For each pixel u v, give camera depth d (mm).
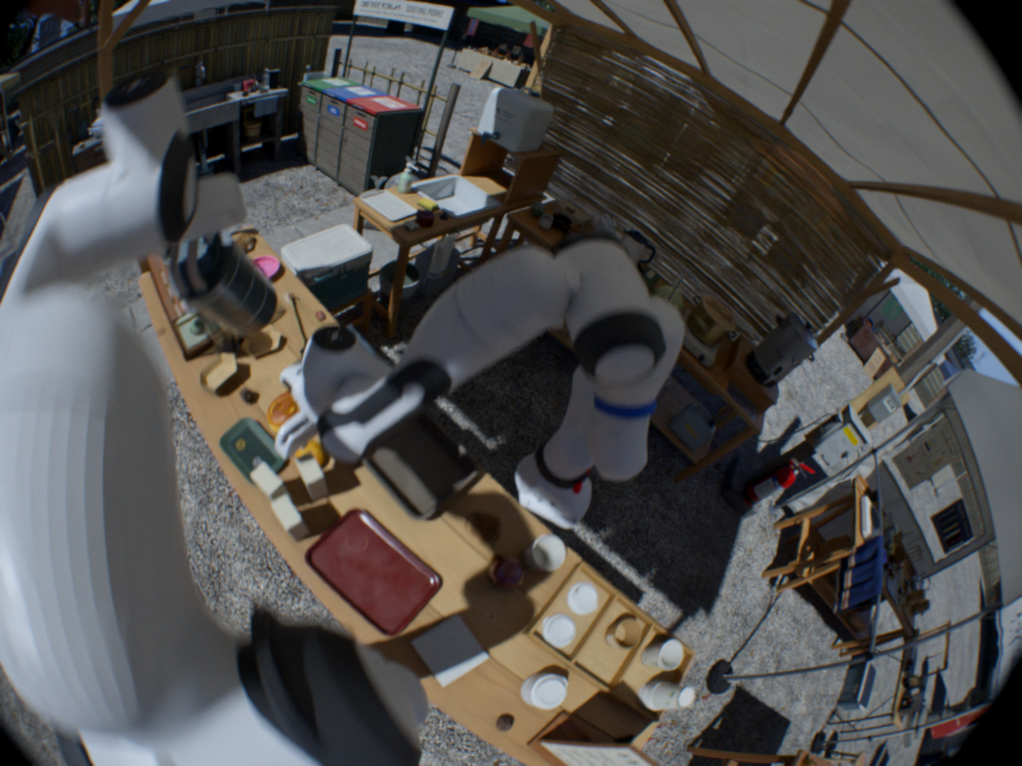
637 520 1963
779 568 1840
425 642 648
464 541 824
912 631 1009
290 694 90
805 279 1505
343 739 87
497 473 1897
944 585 2721
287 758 72
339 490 802
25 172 1790
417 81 6248
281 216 2562
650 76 1463
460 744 1061
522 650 701
